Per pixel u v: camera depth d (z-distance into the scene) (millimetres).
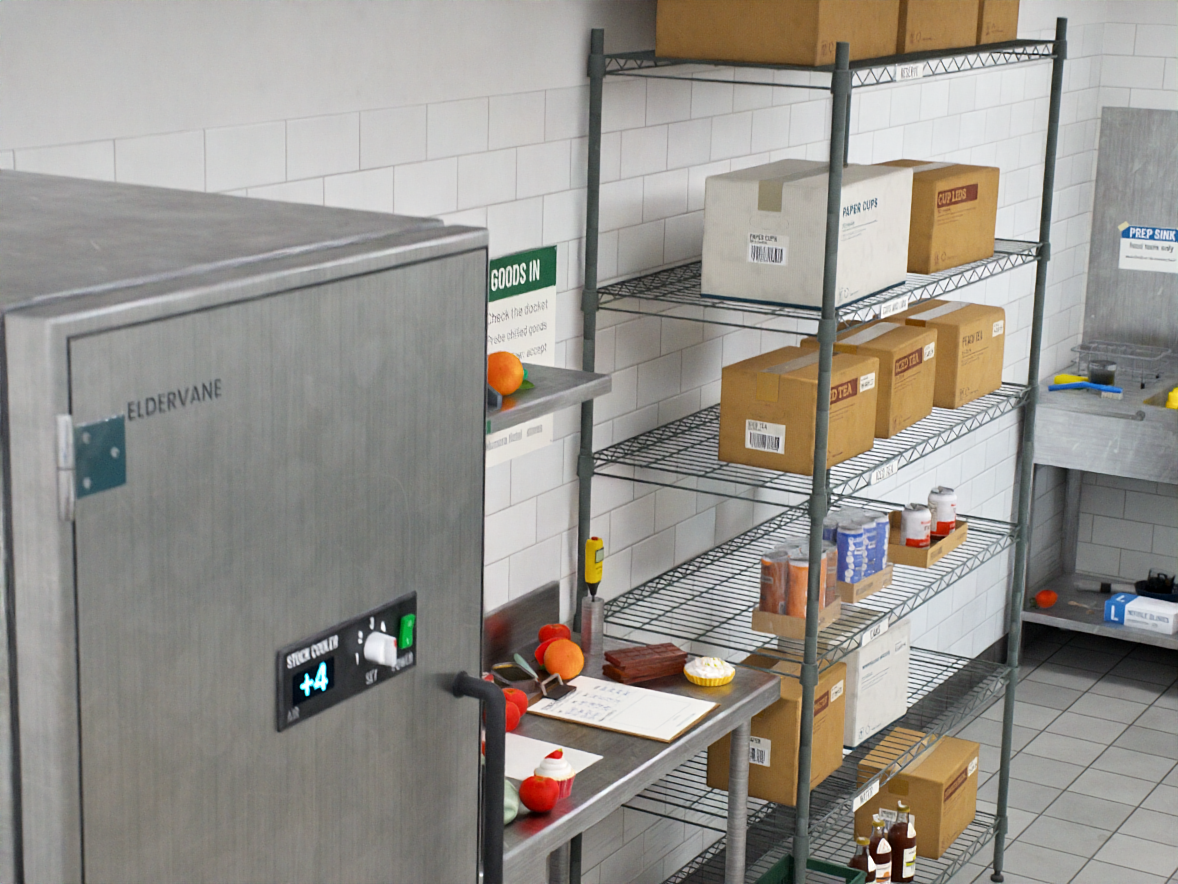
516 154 4163
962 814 5373
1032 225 6766
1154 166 7079
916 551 4955
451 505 2634
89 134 3168
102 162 3199
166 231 2499
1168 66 7004
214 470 2238
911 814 5247
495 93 4071
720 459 4466
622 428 4680
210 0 3353
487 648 4278
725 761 4591
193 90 3348
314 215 2653
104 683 2139
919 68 4350
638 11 4487
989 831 5839
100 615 2120
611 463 4659
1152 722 6656
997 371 5168
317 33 3590
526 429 4318
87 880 2160
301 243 2441
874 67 4176
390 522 2527
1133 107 7083
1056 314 7090
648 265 4677
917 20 4544
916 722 6496
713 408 4944
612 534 4708
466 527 2670
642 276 4590
